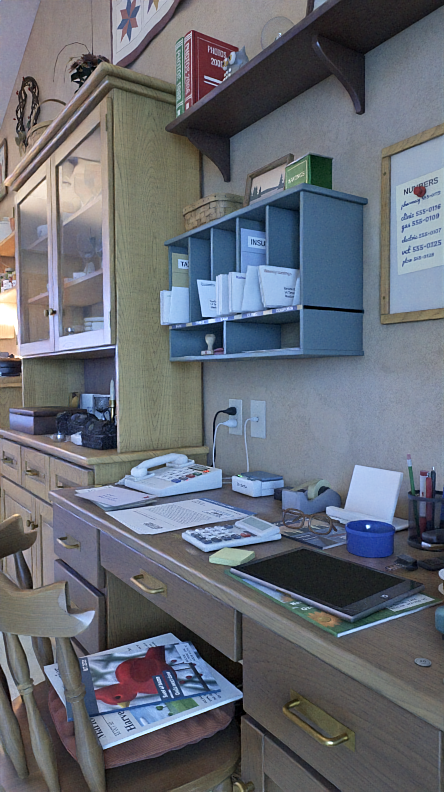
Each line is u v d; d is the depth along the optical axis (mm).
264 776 803
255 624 805
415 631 707
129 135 1773
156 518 1264
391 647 666
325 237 1278
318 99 1465
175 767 916
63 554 1520
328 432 1475
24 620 769
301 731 729
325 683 689
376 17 1190
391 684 598
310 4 1335
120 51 2394
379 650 659
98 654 1158
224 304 1444
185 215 1708
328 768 689
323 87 1449
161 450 1843
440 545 936
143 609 1372
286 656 749
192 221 1676
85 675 1064
